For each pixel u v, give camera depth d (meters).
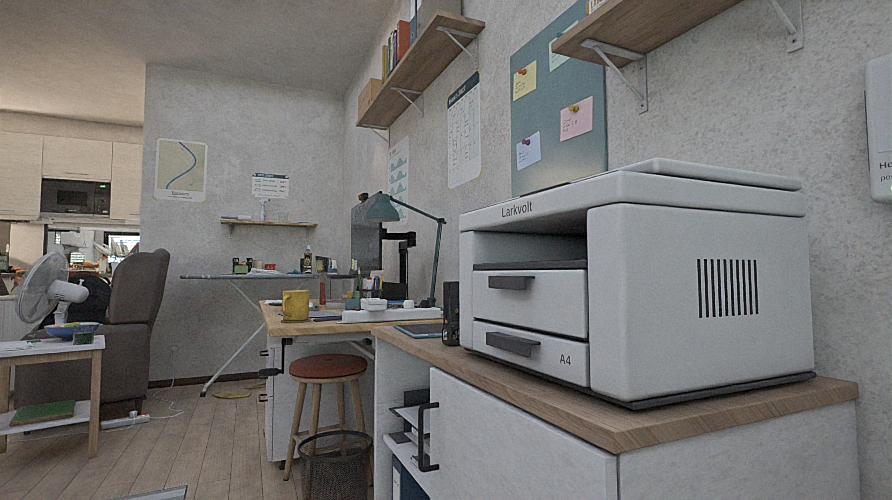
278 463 2.075
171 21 2.962
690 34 0.883
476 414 0.668
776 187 0.612
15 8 2.812
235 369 3.689
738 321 0.551
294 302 1.378
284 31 3.089
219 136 3.732
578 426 0.472
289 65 3.595
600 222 0.507
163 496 1.759
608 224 0.495
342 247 4.107
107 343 2.659
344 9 2.834
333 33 3.117
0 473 1.980
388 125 2.758
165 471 1.994
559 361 0.565
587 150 1.129
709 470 0.486
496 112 1.576
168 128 3.580
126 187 4.953
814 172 0.684
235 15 2.896
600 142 1.087
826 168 0.670
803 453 0.560
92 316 2.941
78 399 2.566
